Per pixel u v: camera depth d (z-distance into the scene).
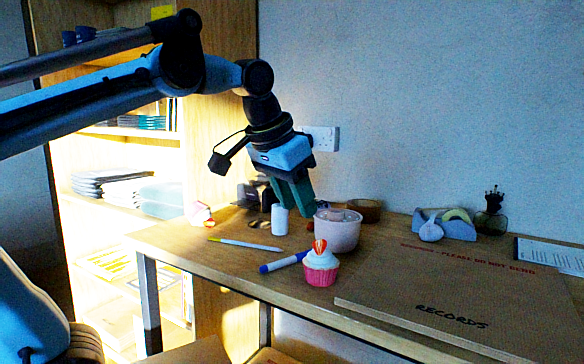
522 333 0.441
